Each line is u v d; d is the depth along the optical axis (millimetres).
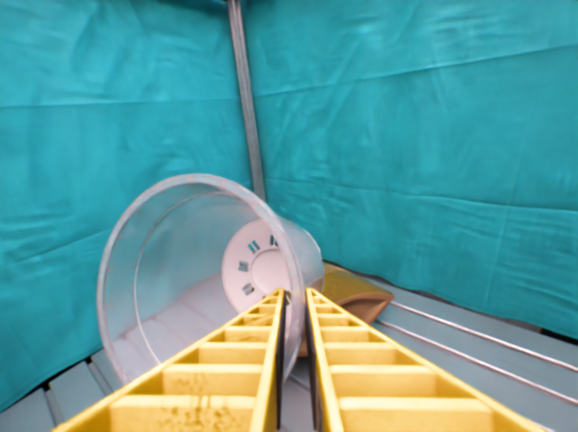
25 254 366
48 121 366
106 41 401
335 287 390
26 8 333
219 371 65
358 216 547
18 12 328
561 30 296
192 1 490
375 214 527
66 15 360
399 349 74
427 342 414
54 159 377
